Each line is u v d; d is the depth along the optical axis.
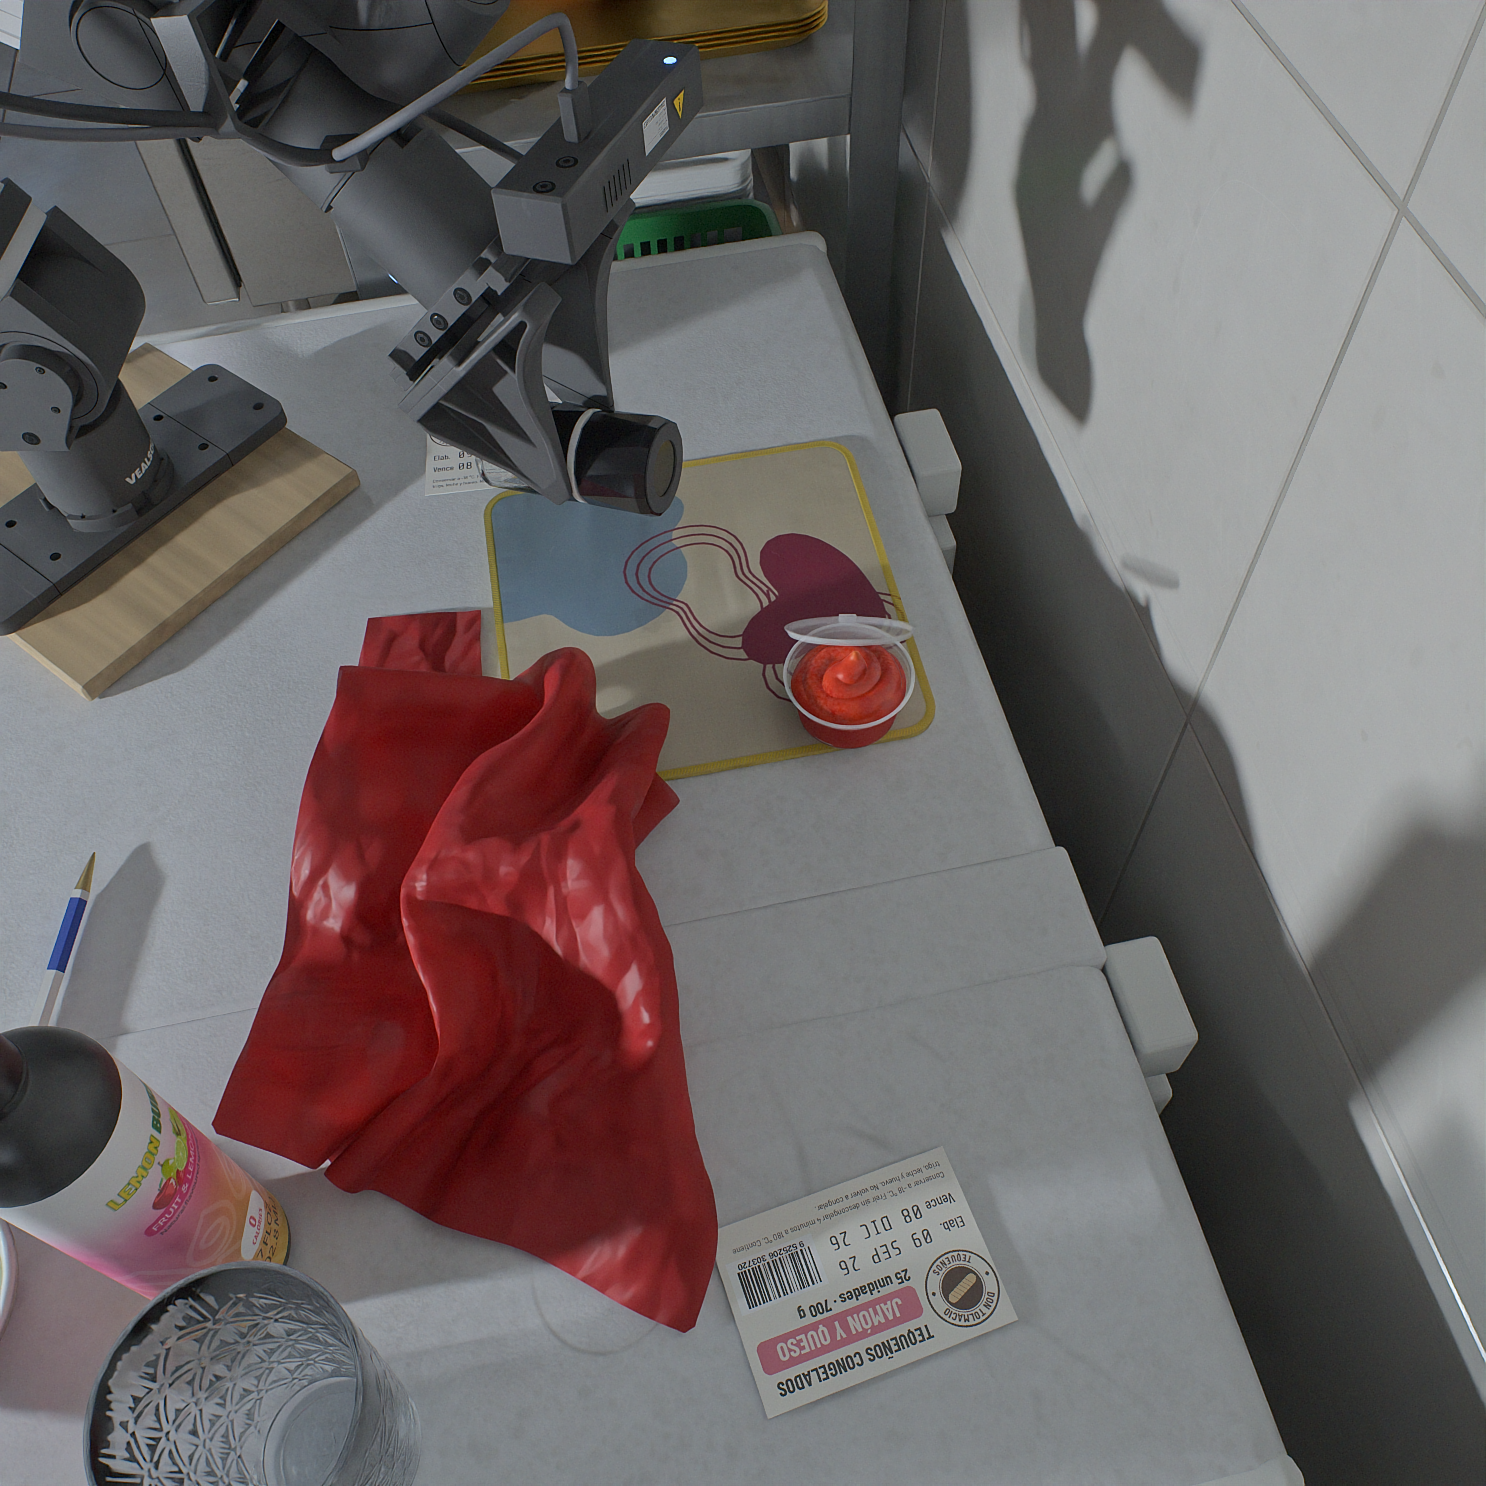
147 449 0.712
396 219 0.545
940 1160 0.538
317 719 0.670
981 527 0.936
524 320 0.530
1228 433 0.561
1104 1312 0.507
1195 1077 0.732
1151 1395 0.490
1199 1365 0.495
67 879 0.623
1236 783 0.616
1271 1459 0.479
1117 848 0.787
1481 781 0.436
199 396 0.770
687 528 0.729
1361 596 0.486
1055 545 0.795
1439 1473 0.545
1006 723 0.666
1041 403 0.773
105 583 0.706
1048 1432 0.484
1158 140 0.572
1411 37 0.401
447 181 0.548
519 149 0.861
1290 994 0.601
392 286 0.920
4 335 0.607
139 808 0.643
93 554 0.705
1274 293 0.504
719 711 0.661
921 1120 0.549
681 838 0.626
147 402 0.783
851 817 0.630
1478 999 0.460
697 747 0.650
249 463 0.753
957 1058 0.564
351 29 0.495
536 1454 0.485
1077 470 0.737
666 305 0.838
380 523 0.742
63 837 0.635
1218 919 0.663
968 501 0.955
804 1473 0.479
